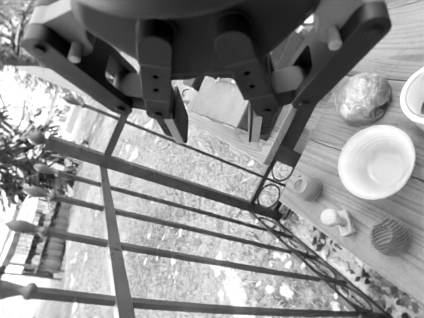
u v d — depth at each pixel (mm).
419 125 395
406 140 383
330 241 1401
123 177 5388
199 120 996
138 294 3072
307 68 134
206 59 108
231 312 651
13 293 433
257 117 149
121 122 1186
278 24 91
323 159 561
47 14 100
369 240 432
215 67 112
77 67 112
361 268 1226
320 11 93
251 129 163
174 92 160
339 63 106
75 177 967
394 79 486
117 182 5587
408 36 487
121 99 136
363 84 471
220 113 675
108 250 659
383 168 438
